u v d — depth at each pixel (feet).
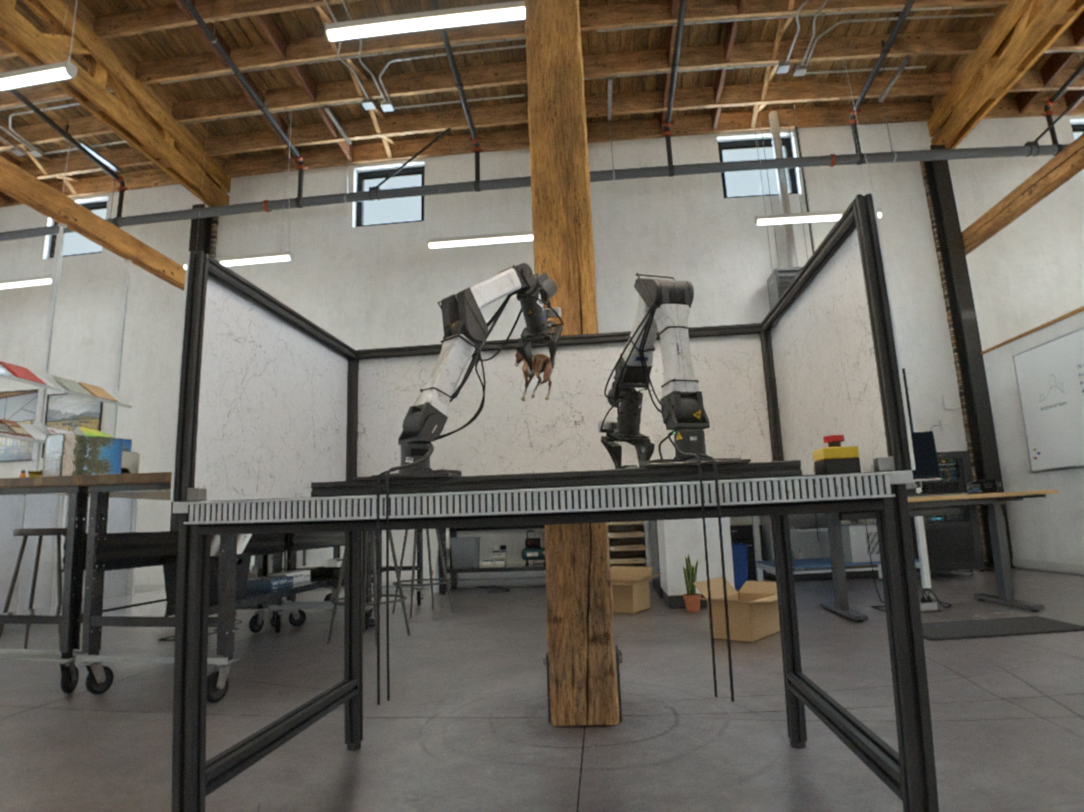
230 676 9.897
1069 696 6.913
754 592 12.548
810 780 5.315
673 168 22.453
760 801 4.984
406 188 23.299
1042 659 8.616
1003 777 5.028
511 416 7.143
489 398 7.206
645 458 5.115
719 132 24.431
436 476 4.060
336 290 24.810
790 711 6.132
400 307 24.435
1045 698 6.931
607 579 7.348
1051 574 17.640
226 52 18.846
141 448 24.414
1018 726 6.150
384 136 24.099
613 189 24.497
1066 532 17.560
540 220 8.202
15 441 24.929
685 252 23.788
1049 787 4.754
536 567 20.461
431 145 25.362
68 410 24.937
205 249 25.455
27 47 16.151
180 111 22.651
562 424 7.065
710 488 3.787
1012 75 19.060
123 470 11.457
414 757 6.293
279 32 19.802
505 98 23.434
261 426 5.431
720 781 5.421
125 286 20.285
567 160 8.315
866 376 4.377
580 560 7.411
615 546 20.337
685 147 24.541
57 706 8.133
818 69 22.306
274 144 24.336
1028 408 19.013
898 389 3.851
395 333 24.267
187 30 19.656
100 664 8.797
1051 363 17.862
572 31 8.663
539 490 3.882
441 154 25.285
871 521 20.453
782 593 6.336
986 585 16.418
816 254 4.993
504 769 5.919
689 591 15.109
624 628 13.227
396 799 5.308
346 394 7.285
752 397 6.891
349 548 6.898
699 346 7.051
